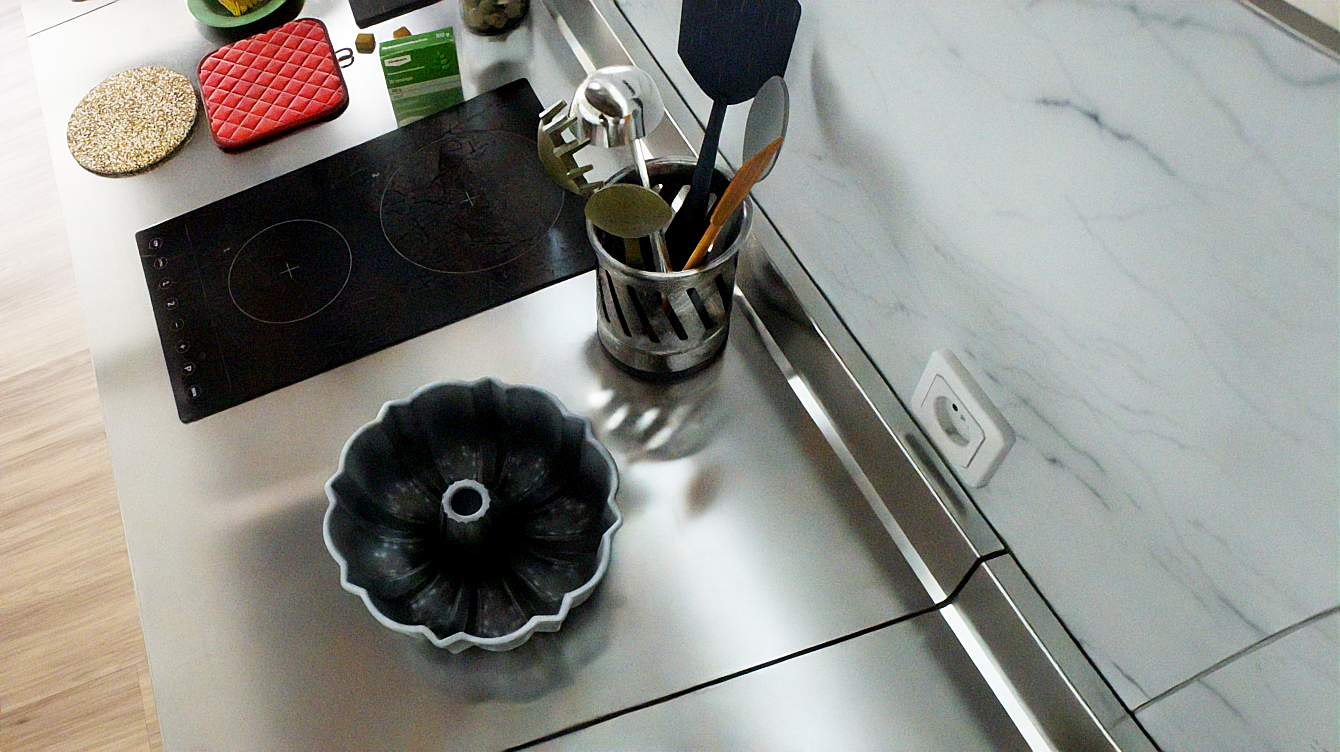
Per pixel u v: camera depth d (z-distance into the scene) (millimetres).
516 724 912
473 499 937
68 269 2527
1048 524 731
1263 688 602
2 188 2728
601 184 868
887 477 895
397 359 1130
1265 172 475
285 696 975
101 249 1324
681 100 1080
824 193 864
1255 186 481
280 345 1173
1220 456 558
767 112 828
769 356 1025
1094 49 535
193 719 987
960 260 713
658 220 815
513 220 1178
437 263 1175
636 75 929
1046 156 595
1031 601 771
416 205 1225
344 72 1373
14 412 2347
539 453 1014
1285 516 538
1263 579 567
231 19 1457
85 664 1996
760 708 872
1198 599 617
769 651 892
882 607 888
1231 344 524
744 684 884
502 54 1316
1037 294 648
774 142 767
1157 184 528
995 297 690
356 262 1205
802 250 944
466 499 939
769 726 864
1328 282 470
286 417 1129
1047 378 670
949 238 716
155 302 1251
